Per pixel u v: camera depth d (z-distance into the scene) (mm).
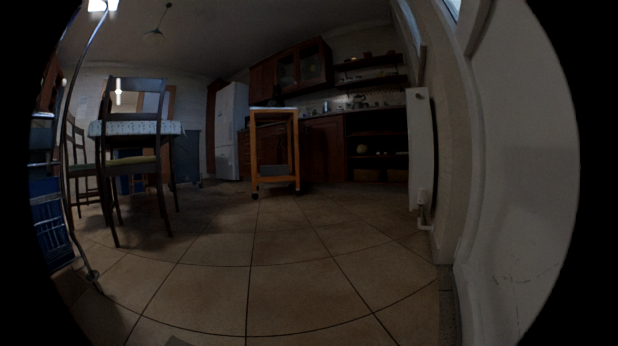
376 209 1208
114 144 1172
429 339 171
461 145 406
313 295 427
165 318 227
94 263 238
